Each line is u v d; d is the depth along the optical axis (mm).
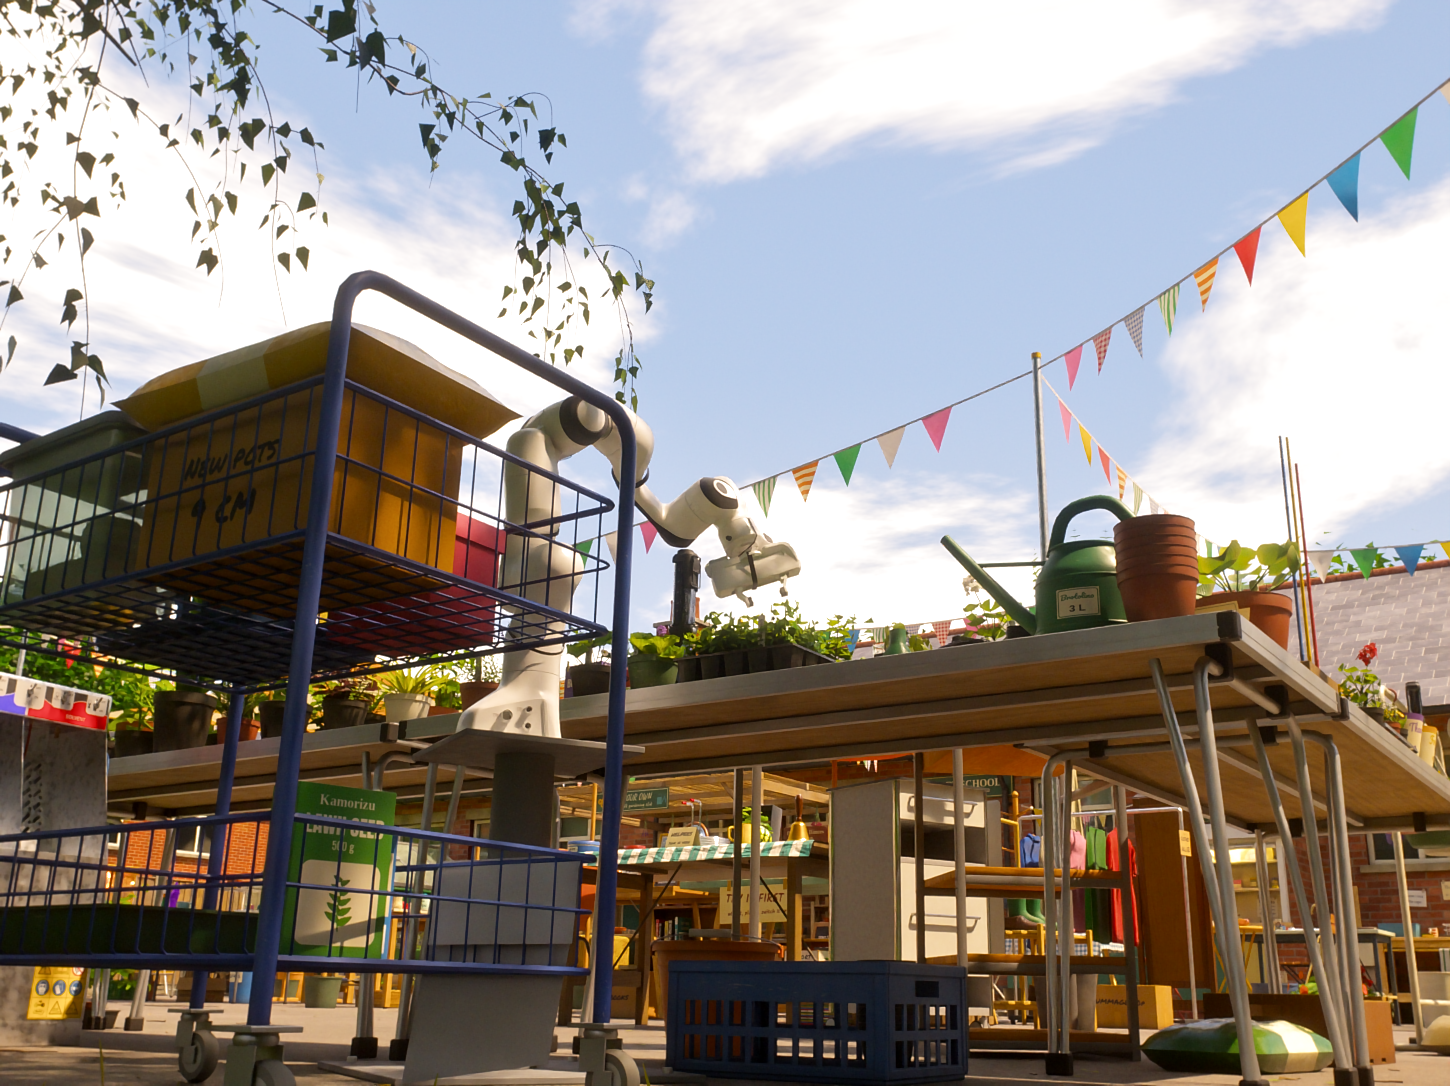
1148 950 9454
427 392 1668
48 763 3572
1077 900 8979
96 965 1931
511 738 2416
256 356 1637
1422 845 5244
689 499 3027
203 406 1692
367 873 1530
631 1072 1646
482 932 1827
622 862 6094
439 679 3230
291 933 1454
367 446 1604
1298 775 2565
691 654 2707
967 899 4927
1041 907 8874
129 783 4019
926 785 4943
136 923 1589
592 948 3363
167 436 1672
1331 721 2817
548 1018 1752
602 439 2860
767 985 2473
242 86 1956
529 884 1802
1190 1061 3030
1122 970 3640
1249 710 2694
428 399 1674
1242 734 2797
